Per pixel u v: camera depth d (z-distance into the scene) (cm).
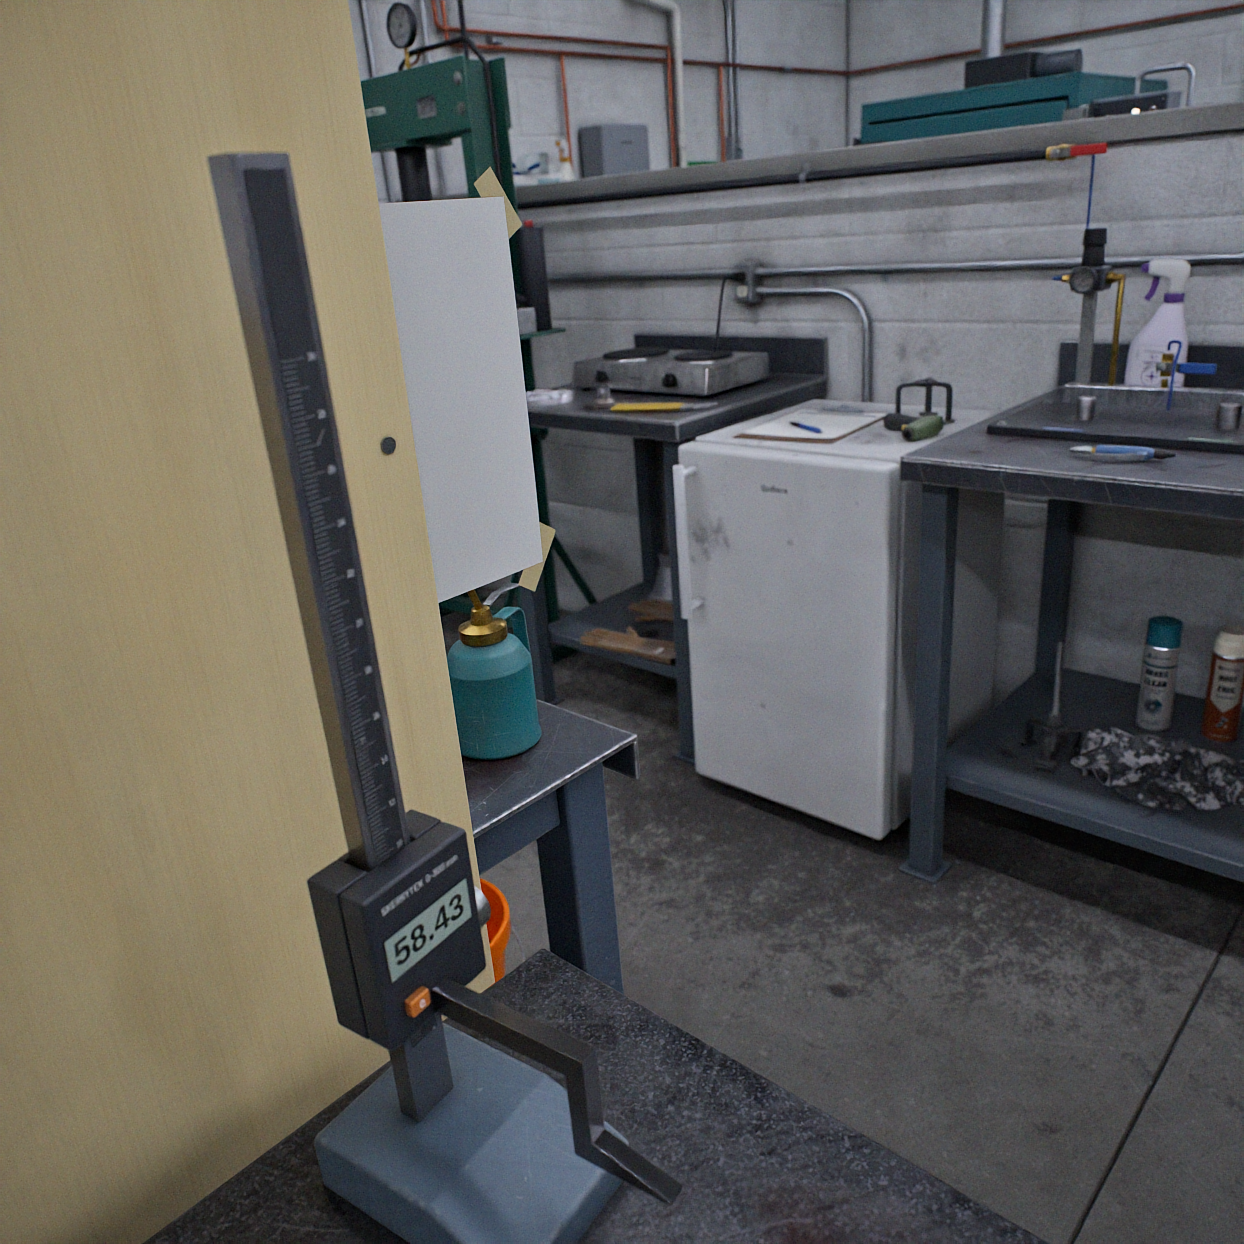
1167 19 443.0
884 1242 43.3
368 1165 44.9
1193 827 182.2
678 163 464.7
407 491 60.3
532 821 87.8
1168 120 197.4
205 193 48.5
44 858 49.0
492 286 69.7
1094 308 196.8
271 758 57.1
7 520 44.9
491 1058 50.0
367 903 39.7
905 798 220.8
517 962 195.7
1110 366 198.2
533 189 313.7
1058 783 198.9
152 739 51.8
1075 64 417.8
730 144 485.0
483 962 46.3
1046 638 241.3
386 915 40.6
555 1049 39.9
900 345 250.5
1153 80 436.2
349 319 55.3
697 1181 46.7
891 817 219.7
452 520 71.1
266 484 53.6
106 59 44.3
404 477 60.0
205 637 52.8
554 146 410.3
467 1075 49.2
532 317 279.9
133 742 51.1
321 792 60.0
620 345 311.7
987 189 225.2
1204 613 222.9
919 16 514.2
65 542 46.9
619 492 332.0
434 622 63.8
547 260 320.9
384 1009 41.4
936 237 236.1
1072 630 244.2
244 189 32.6
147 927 53.6
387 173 356.0
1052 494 164.1
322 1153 46.6
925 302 242.9
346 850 62.2
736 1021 177.1
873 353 256.0
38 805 48.3
